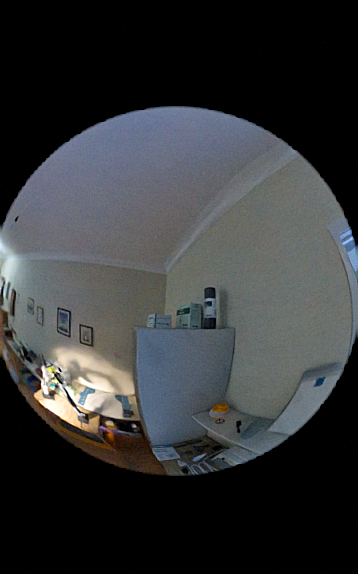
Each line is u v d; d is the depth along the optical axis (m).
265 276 0.418
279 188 0.175
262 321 0.403
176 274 1.484
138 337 0.378
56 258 1.130
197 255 1.049
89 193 0.458
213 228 0.841
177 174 0.473
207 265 0.884
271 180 0.189
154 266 1.763
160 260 1.660
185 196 0.679
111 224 0.925
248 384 0.337
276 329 0.322
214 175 0.438
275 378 0.217
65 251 1.158
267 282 0.406
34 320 0.647
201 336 0.465
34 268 0.777
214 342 0.480
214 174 0.429
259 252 0.450
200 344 0.454
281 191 0.176
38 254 0.807
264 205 0.352
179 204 0.764
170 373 0.379
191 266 1.134
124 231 1.058
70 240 0.969
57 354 0.809
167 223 0.987
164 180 0.528
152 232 1.108
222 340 0.498
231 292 0.624
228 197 0.583
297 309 0.238
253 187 0.367
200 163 0.350
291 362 0.182
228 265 0.668
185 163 0.366
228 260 0.671
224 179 0.451
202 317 0.852
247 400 0.275
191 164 0.370
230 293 0.630
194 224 0.967
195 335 0.456
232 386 0.420
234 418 0.203
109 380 1.116
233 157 0.202
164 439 0.175
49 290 1.008
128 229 1.037
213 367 0.448
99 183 0.404
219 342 0.490
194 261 1.090
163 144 0.172
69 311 1.138
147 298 1.668
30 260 0.655
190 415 0.326
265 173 0.179
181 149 0.228
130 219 0.905
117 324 1.424
